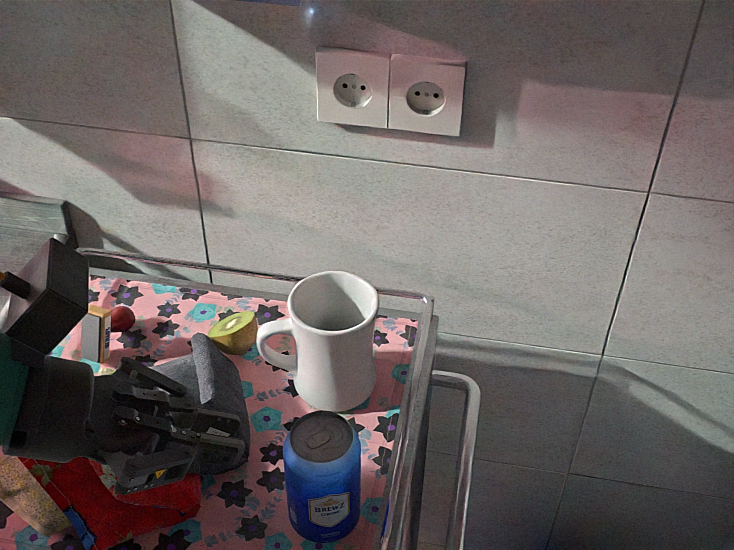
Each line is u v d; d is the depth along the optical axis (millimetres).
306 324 816
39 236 1089
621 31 798
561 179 918
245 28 867
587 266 990
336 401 876
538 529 1358
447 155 924
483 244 996
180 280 1036
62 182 1052
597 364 1092
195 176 1009
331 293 882
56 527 778
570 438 1197
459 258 1017
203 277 1118
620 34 800
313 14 843
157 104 949
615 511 1290
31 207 1070
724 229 922
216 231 1060
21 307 562
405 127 897
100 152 1010
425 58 849
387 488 826
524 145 898
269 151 964
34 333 563
